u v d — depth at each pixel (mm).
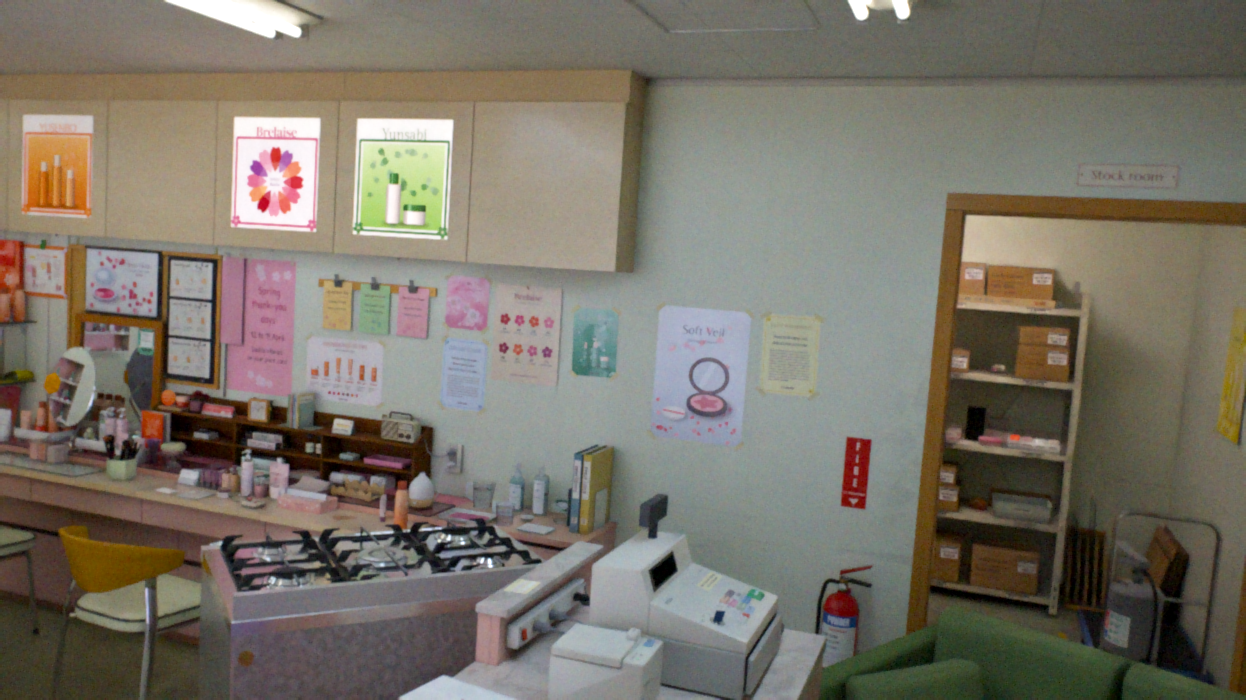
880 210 3525
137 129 4446
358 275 4318
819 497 3664
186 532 4286
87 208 4586
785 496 3708
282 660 2348
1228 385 4595
